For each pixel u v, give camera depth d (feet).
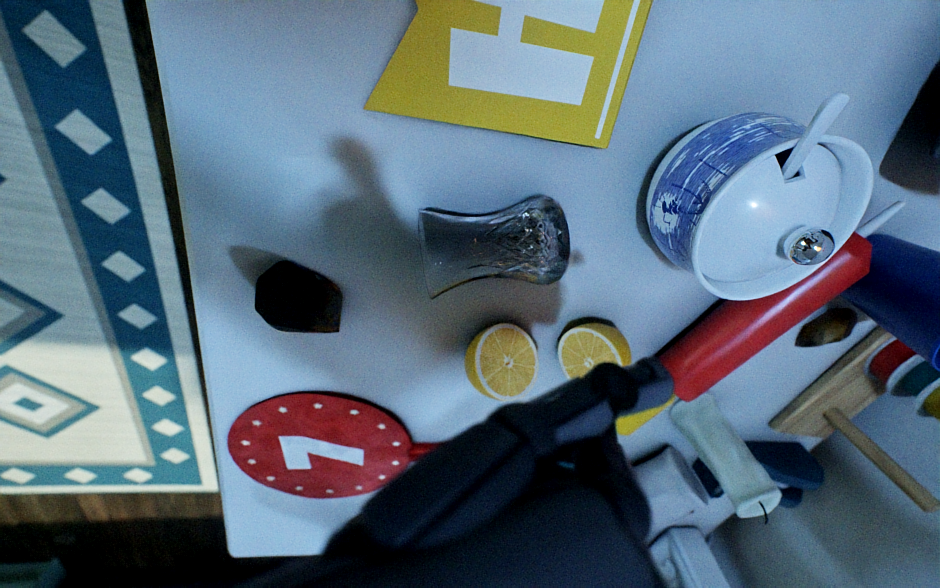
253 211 0.823
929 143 0.948
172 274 3.408
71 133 2.725
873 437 1.649
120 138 2.774
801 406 1.487
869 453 1.368
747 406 1.505
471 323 1.080
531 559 0.192
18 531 5.181
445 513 0.202
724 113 0.837
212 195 0.793
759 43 0.767
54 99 2.608
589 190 0.899
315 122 0.742
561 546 0.202
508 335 1.032
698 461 1.676
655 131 0.840
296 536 1.613
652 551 2.116
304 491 1.410
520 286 1.030
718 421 1.333
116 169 2.883
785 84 0.819
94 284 3.369
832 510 1.743
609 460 0.298
